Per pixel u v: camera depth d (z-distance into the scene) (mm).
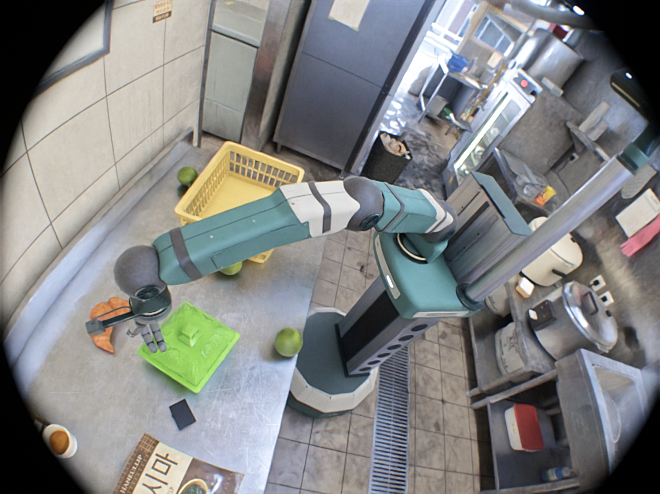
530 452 1604
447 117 4647
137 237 825
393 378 1806
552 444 1690
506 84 2925
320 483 1322
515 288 1893
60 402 525
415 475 1490
